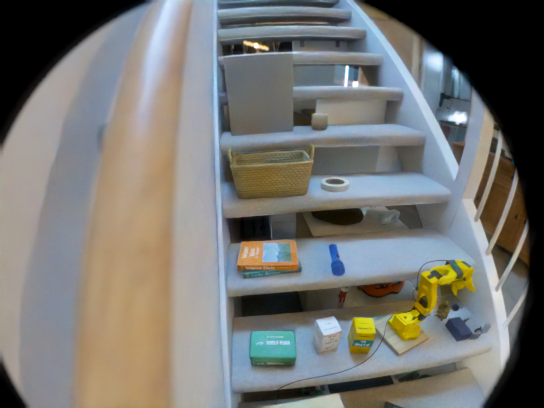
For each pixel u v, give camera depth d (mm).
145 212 104
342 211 1219
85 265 94
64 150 145
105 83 193
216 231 831
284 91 973
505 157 1809
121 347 84
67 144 148
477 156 753
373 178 1040
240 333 867
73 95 151
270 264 806
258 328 880
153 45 137
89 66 166
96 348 82
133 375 82
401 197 909
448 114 3168
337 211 1227
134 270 94
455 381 805
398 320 764
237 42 1452
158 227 107
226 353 713
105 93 194
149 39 138
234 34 1292
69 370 135
